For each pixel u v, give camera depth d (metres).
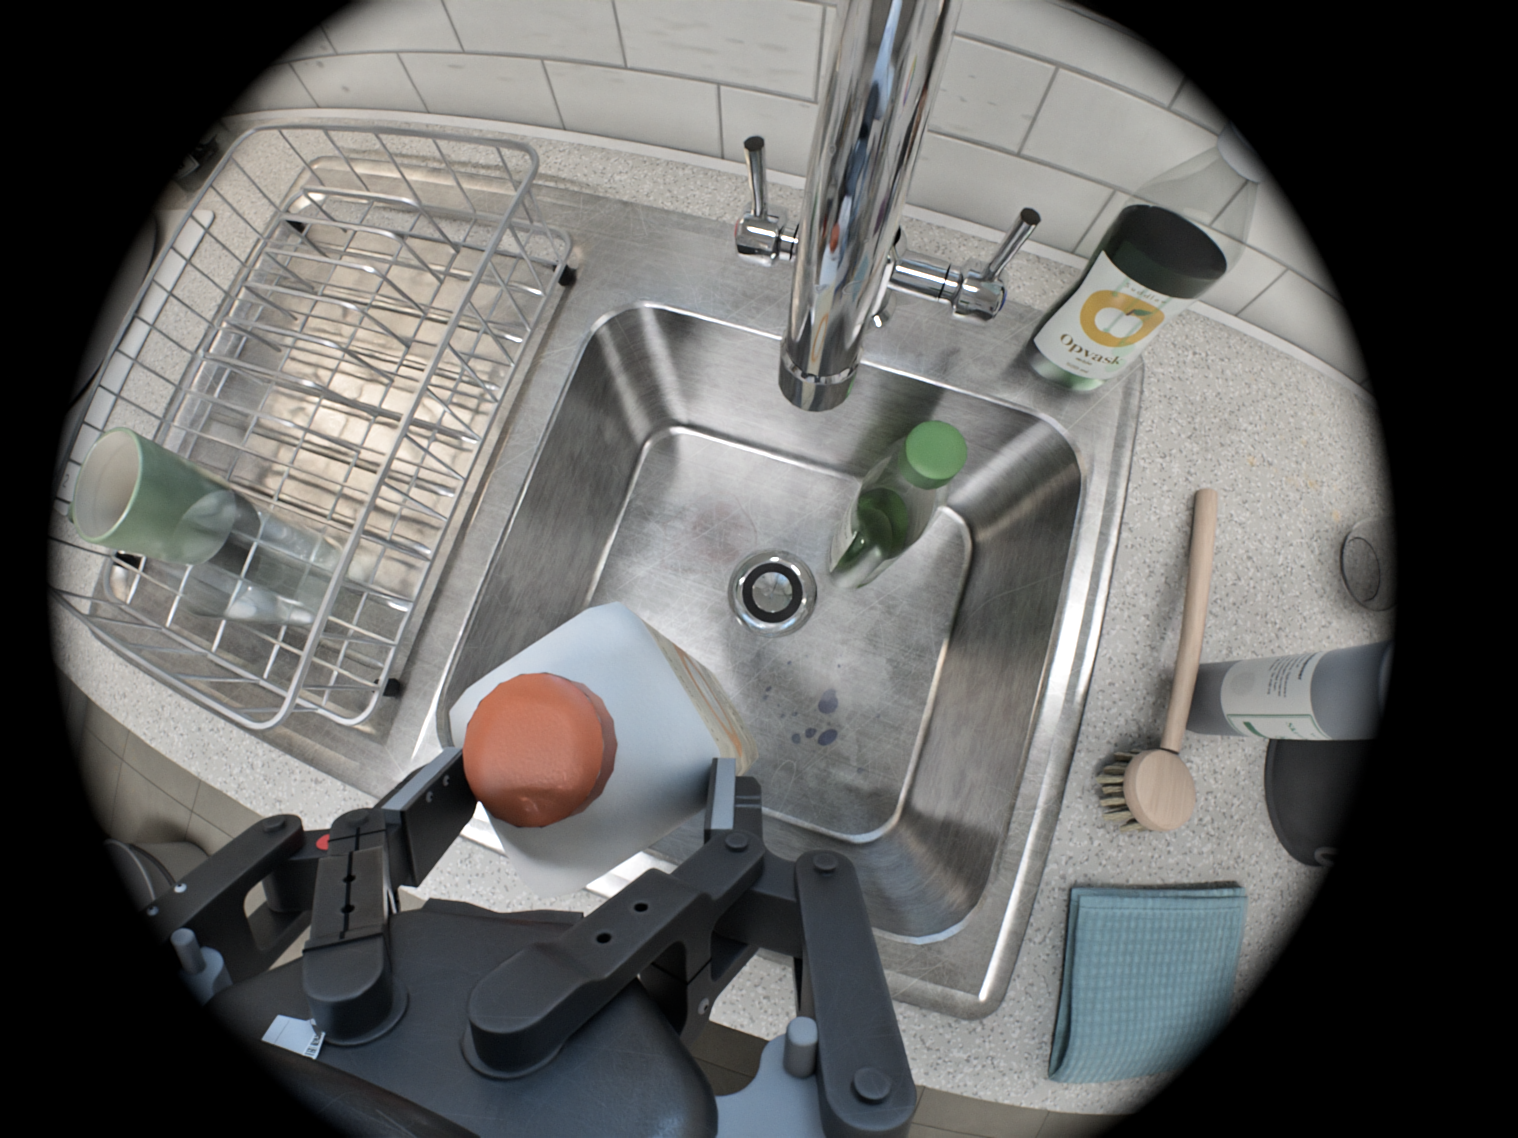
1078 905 0.340
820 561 0.593
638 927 0.092
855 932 0.098
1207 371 0.419
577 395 0.458
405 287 0.472
